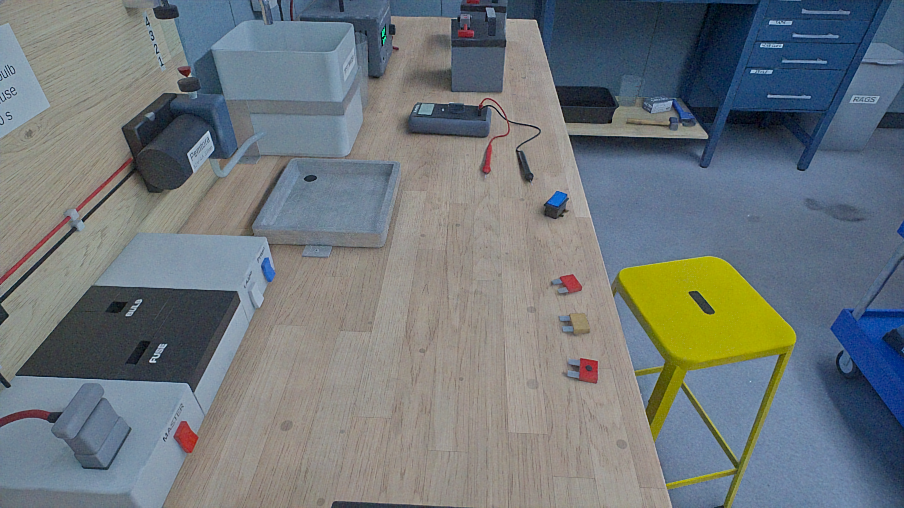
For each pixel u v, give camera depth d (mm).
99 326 581
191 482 506
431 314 685
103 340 565
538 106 1206
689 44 2961
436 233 822
